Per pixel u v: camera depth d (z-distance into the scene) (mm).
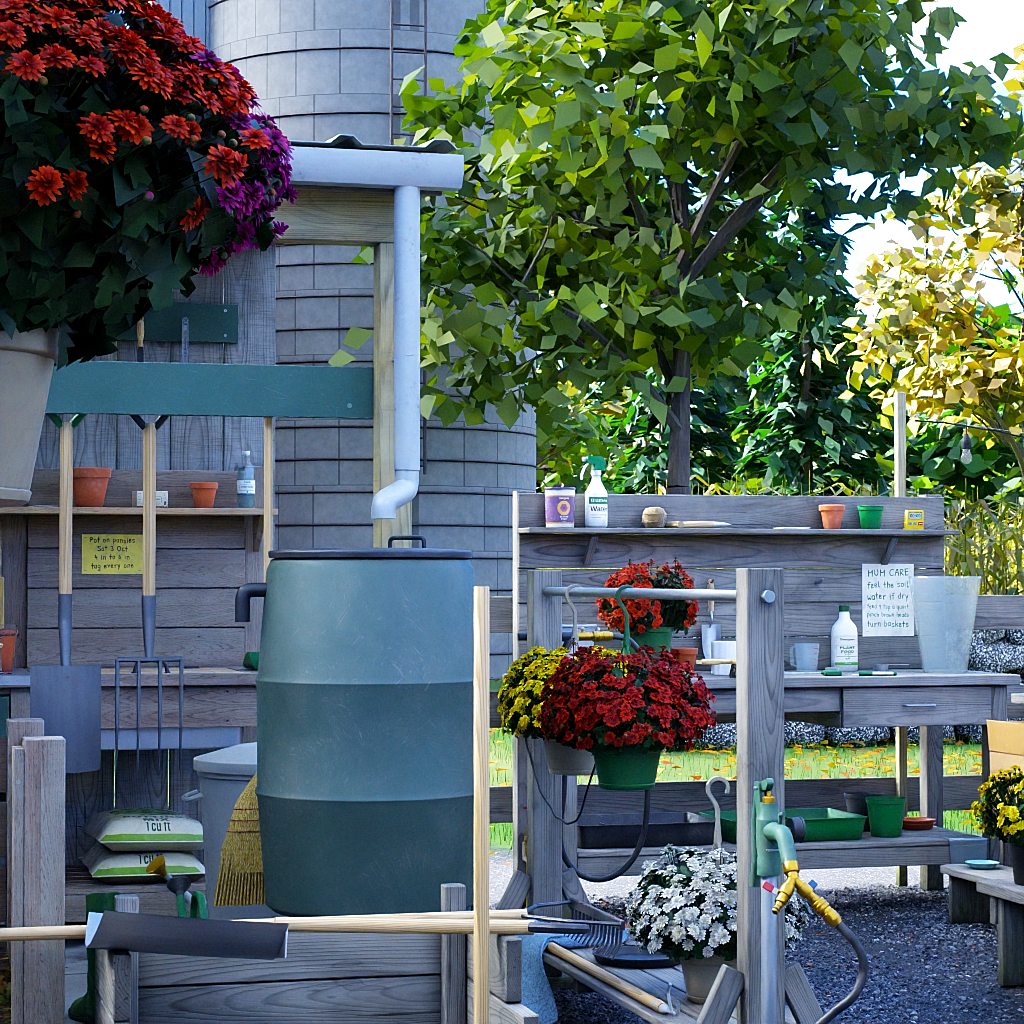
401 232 6175
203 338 8522
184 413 6267
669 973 6054
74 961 7450
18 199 2291
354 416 6387
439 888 5729
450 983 5481
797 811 8870
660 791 9037
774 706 5275
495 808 8865
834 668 8532
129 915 4847
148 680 7725
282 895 5756
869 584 9083
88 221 2353
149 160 2359
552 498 8653
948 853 8580
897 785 9274
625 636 6247
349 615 5673
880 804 8657
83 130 2264
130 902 5293
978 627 9401
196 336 8515
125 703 7733
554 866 6978
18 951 5212
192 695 7791
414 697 5679
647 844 8356
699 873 5529
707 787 5671
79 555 8300
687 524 8803
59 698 6208
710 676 8503
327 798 5656
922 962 7467
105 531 8326
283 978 5431
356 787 5648
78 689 6221
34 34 2443
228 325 8547
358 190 6235
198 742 7832
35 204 2321
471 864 5842
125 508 8156
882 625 9093
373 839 5653
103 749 7751
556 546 8761
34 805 5224
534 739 6972
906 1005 6692
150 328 8473
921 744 9197
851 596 9063
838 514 8942
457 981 5485
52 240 2379
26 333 2471
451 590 5779
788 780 9174
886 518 9109
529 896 6998
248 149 2472
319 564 5714
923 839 8596
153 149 2357
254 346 8594
